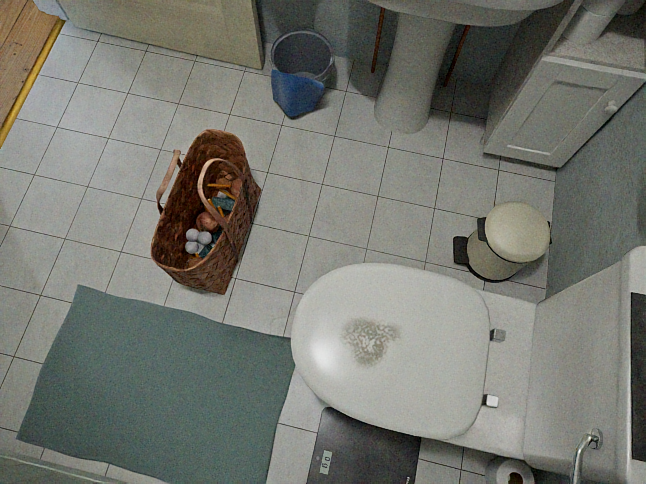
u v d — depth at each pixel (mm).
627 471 726
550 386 1035
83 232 1704
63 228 1709
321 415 1486
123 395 1520
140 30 1893
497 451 1106
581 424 883
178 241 1571
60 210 1731
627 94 1337
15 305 1618
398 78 1617
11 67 1932
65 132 1835
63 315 1608
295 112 1802
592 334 913
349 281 1187
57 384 1530
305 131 1840
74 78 1915
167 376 1539
